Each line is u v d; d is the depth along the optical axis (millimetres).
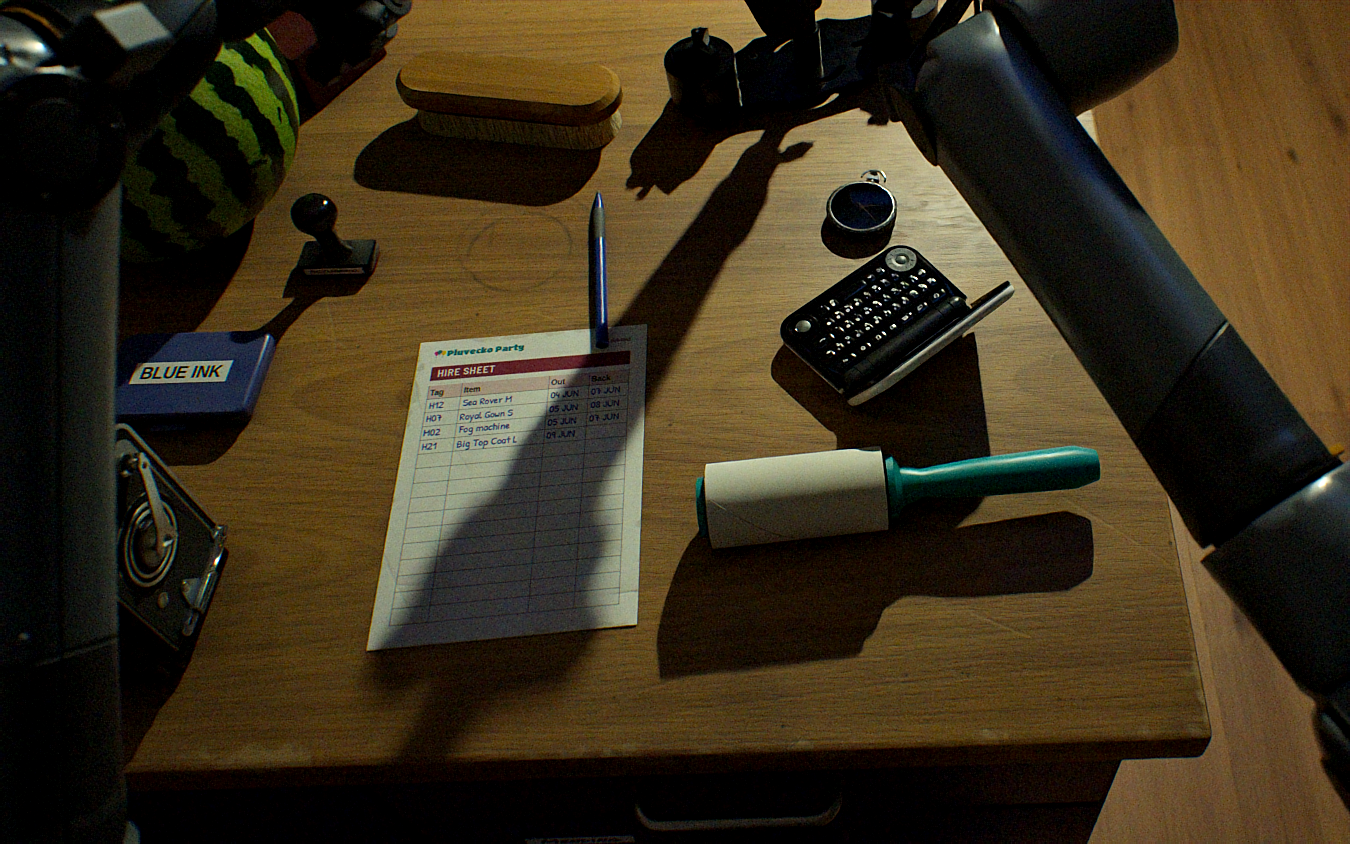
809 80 937
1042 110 535
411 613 685
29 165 358
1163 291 502
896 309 796
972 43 550
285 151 820
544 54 980
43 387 368
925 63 567
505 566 702
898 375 705
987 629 677
